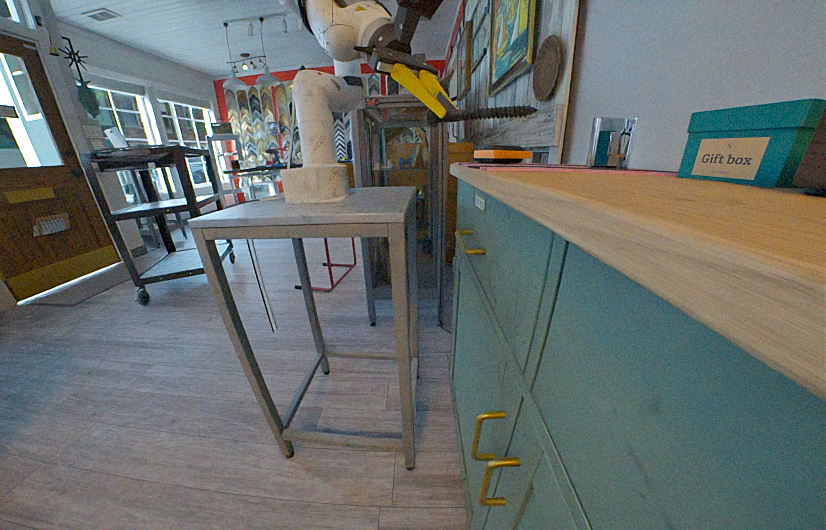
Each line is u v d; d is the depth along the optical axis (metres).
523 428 0.247
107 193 2.274
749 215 0.090
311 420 0.881
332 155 0.560
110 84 2.804
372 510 0.624
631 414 0.113
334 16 0.343
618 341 0.125
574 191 0.151
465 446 0.611
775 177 0.214
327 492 0.664
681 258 0.074
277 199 0.619
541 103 0.955
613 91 0.626
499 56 1.345
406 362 0.542
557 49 0.756
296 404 0.803
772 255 0.052
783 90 0.293
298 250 0.861
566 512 0.162
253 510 0.612
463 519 0.600
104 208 1.369
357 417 0.896
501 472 0.316
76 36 2.373
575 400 0.161
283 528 0.579
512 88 1.237
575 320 0.165
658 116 0.500
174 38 2.965
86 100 2.022
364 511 0.622
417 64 0.363
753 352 0.054
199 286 1.895
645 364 0.107
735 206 0.110
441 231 1.187
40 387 0.938
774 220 0.082
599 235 0.115
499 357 0.336
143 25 2.570
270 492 0.656
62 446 0.719
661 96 0.488
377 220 0.425
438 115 0.331
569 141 0.856
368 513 0.618
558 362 0.186
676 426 0.090
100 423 0.811
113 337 1.287
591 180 0.229
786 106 0.199
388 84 4.565
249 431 0.829
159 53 3.297
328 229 0.438
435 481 0.691
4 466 0.639
